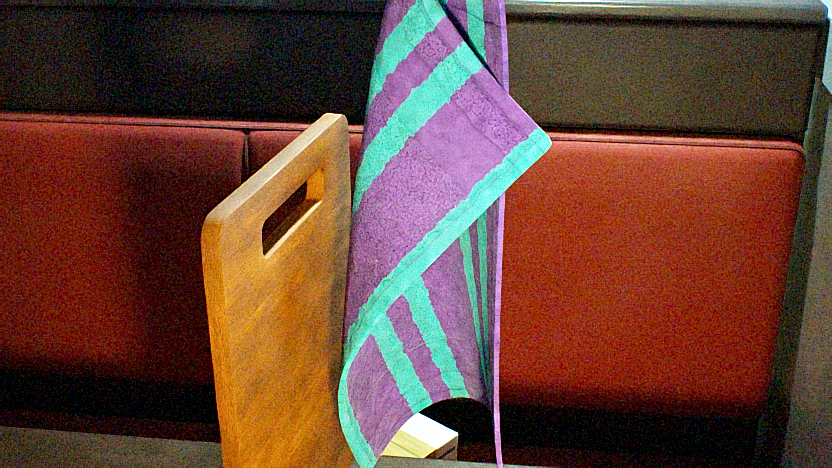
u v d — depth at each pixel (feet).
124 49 4.195
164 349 4.638
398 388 2.966
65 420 4.927
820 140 4.012
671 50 3.923
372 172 2.368
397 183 2.333
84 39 4.198
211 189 4.275
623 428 4.732
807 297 4.096
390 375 2.925
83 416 4.969
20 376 5.040
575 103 4.055
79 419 4.940
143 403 5.013
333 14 4.044
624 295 4.239
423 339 2.917
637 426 4.718
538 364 4.421
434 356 2.950
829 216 3.840
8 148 4.328
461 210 2.309
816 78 4.112
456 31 2.221
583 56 3.975
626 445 4.768
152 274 4.478
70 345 4.692
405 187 2.327
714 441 4.701
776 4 3.813
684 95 3.988
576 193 4.084
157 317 4.567
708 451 4.727
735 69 3.922
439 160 2.296
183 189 4.290
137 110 4.309
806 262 4.137
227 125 4.205
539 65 4.011
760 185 3.986
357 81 4.129
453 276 2.742
